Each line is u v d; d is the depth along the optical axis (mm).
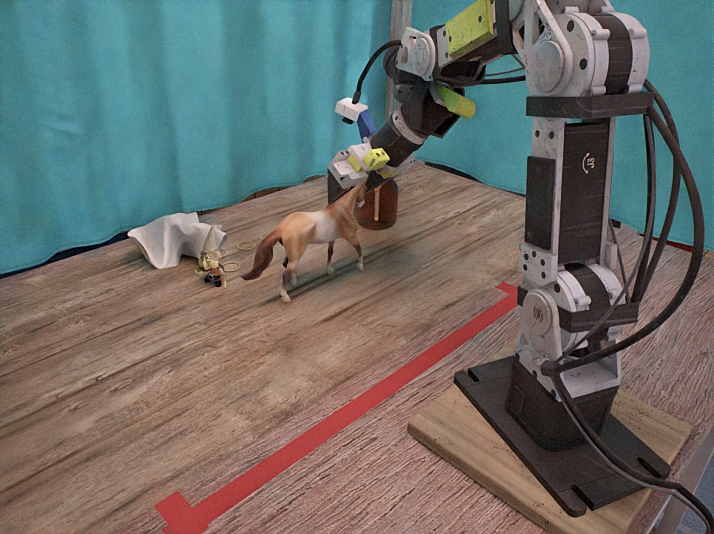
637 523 546
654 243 1069
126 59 932
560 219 530
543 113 515
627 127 1077
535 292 558
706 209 1026
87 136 931
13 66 831
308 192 1238
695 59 949
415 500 562
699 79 954
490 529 536
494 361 709
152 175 1037
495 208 1189
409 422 630
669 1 961
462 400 661
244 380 706
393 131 779
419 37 696
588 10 532
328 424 647
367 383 709
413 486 576
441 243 1043
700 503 534
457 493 570
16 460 590
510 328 819
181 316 822
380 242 1040
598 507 537
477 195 1248
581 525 522
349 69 1289
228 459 600
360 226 1097
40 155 906
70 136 915
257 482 575
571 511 527
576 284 535
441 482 582
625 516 532
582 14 474
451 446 600
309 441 624
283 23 1113
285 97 1179
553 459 576
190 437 623
